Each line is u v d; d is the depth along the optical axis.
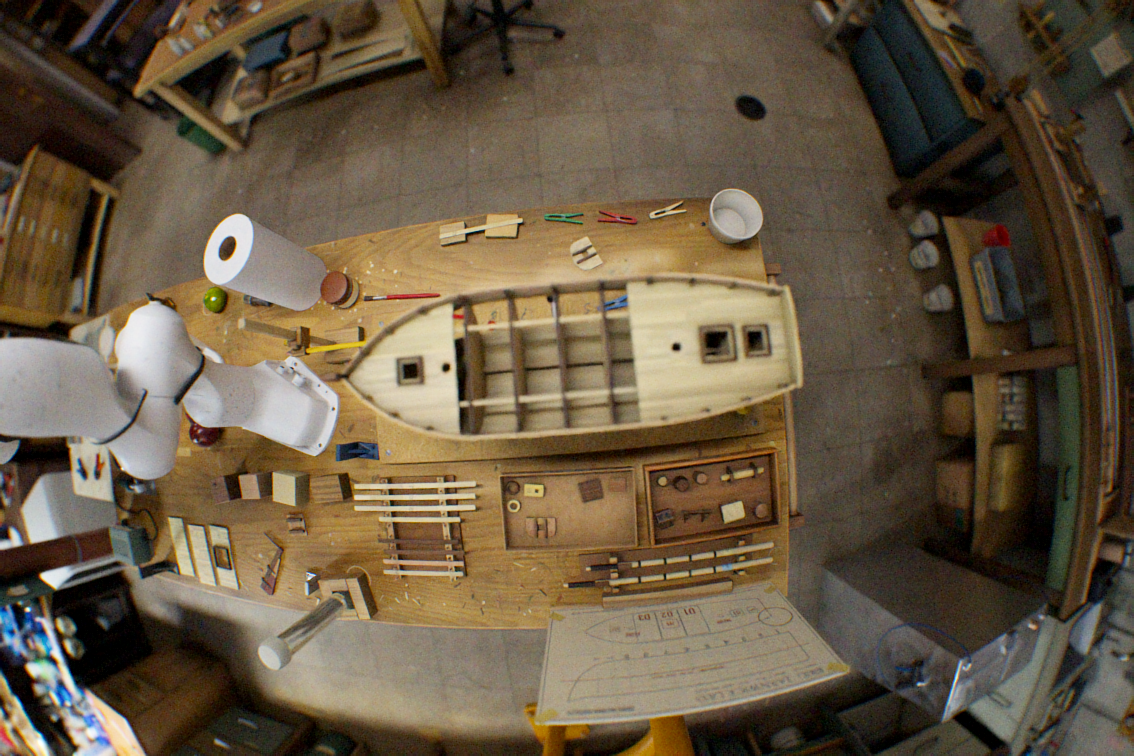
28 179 0.907
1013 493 1.041
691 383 0.476
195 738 0.992
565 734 1.323
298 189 1.647
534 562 0.713
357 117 1.663
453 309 0.516
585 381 0.561
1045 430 1.098
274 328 0.550
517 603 0.708
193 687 1.189
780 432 0.714
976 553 1.107
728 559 0.695
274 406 0.647
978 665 0.608
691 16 1.647
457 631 1.479
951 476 1.336
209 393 0.507
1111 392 0.588
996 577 0.947
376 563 0.722
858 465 1.468
